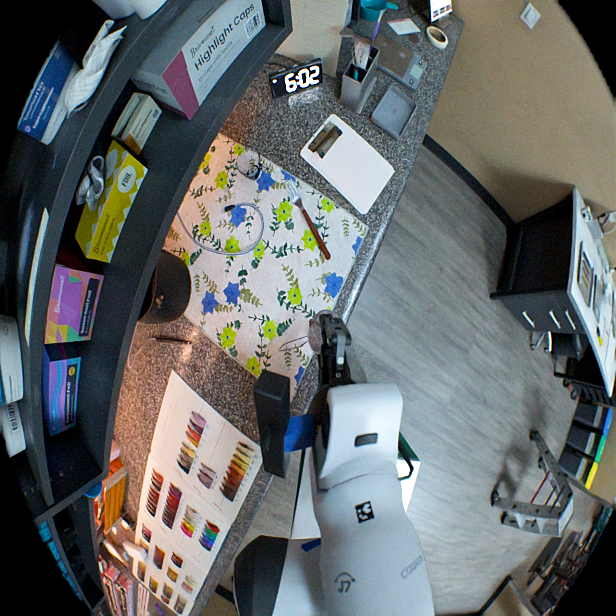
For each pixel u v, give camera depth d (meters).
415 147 0.578
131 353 0.559
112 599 0.369
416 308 1.482
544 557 1.369
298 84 0.561
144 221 0.269
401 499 0.163
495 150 1.091
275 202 0.572
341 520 0.146
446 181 1.510
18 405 0.090
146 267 0.269
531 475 1.439
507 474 1.442
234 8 0.206
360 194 0.570
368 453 0.177
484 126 1.024
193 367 0.559
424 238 1.496
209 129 0.273
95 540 0.259
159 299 0.419
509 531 1.418
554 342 1.423
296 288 0.565
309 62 0.514
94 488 0.225
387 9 0.601
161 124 0.274
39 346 0.109
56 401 0.201
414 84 0.571
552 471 1.009
